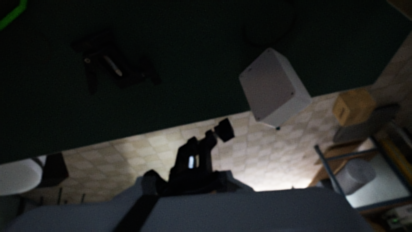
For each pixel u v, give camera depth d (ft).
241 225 0.400
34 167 2.632
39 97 1.294
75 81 1.247
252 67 1.340
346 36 1.316
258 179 11.182
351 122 6.630
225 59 1.301
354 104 6.181
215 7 1.045
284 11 1.121
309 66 1.465
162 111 1.577
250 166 9.675
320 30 1.251
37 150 1.693
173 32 1.111
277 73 1.183
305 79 1.562
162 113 1.594
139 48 1.150
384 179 9.027
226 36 1.180
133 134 1.737
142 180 0.621
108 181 8.499
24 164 2.502
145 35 1.098
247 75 1.357
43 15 0.948
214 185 0.557
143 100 1.457
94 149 6.632
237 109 1.706
